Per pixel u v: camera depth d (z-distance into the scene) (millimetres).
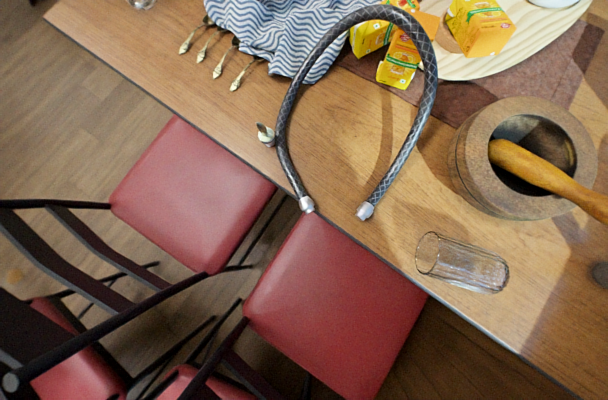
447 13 393
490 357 565
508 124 344
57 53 1300
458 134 328
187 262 616
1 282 1082
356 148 388
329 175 380
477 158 301
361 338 569
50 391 562
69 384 565
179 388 561
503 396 490
